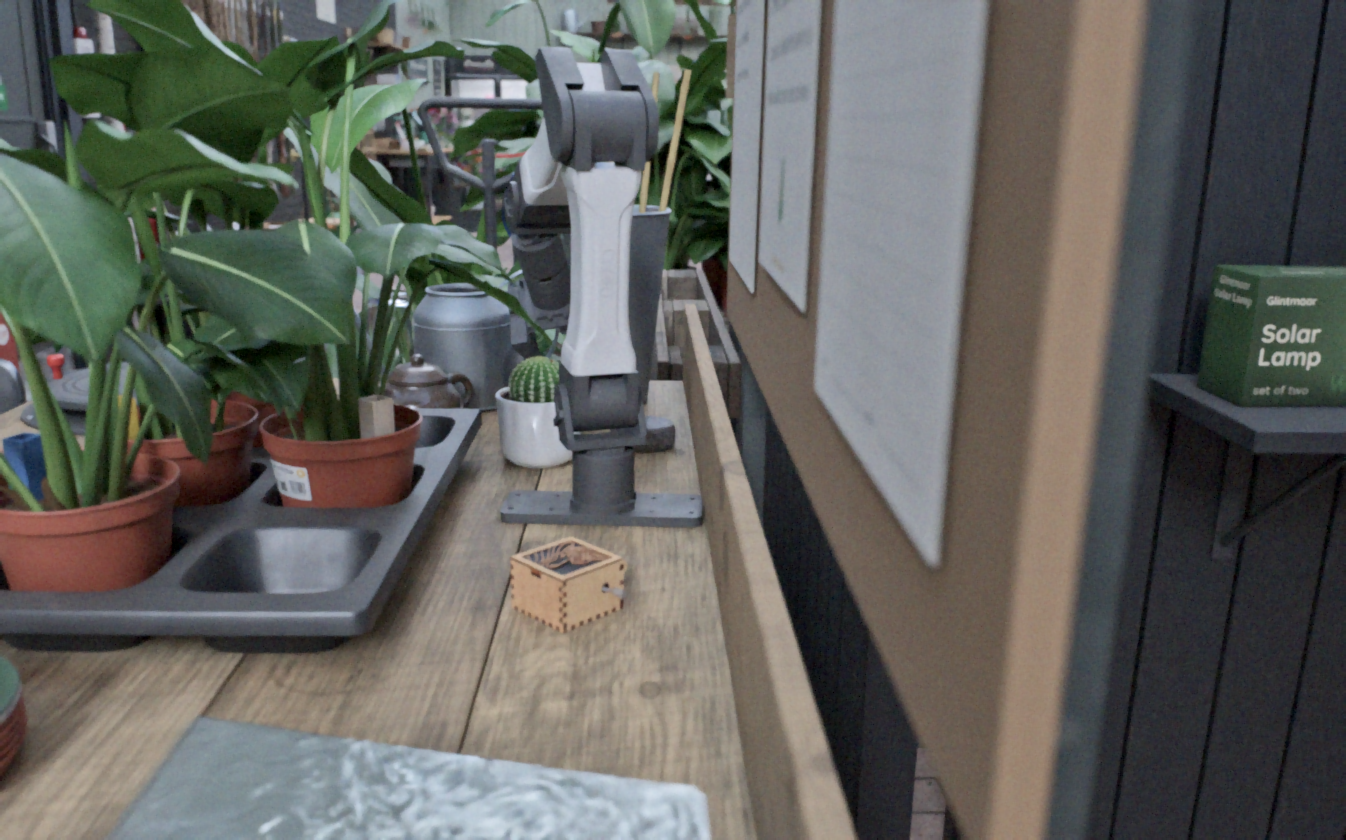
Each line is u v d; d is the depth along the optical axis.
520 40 14.483
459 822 0.600
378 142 10.372
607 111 0.955
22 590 0.774
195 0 5.781
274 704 0.723
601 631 0.833
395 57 0.979
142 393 0.944
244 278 0.719
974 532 0.274
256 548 0.884
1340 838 1.373
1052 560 0.243
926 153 0.312
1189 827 1.364
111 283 0.557
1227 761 1.337
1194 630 1.286
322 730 0.693
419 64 12.204
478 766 0.652
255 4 6.895
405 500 0.953
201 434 0.716
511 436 1.210
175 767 0.645
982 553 0.268
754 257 0.787
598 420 1.050
